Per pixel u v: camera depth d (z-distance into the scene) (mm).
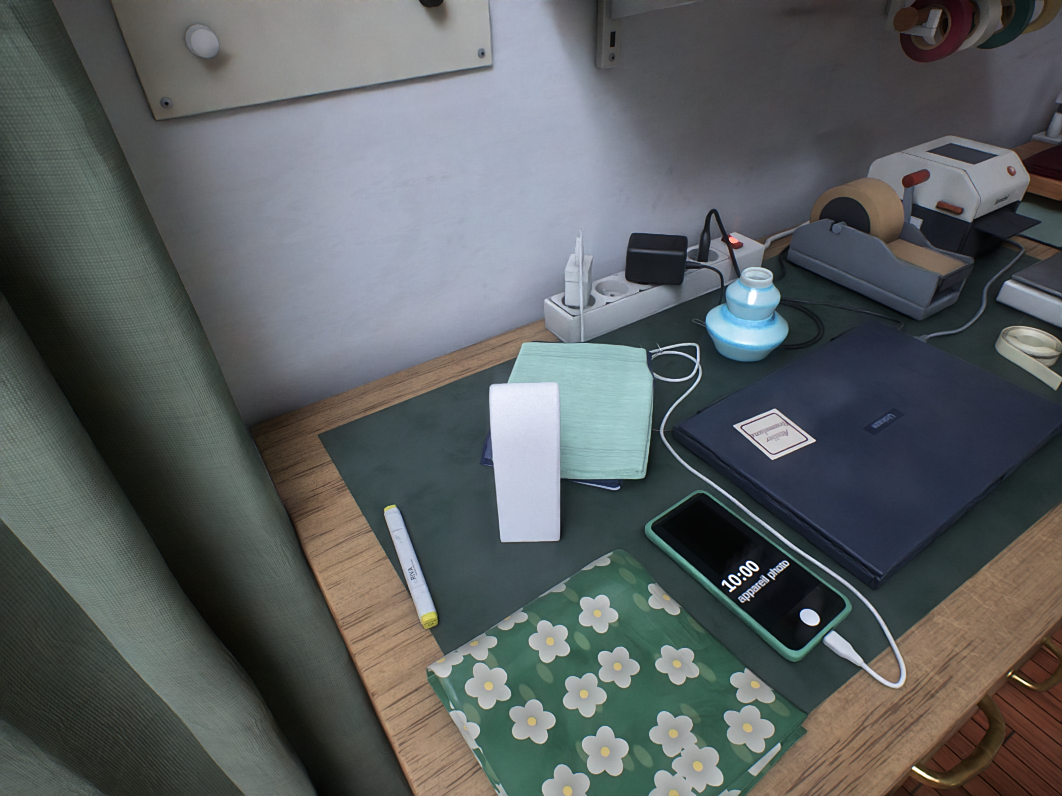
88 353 377
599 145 743
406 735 414
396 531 529
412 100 600
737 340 689
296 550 538
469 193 683
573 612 465
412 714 425
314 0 511
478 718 410
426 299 722
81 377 389
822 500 530
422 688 438
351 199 617
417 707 428
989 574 497
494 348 756
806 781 387
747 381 694
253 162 553
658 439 626
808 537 521
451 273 723
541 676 434
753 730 399
